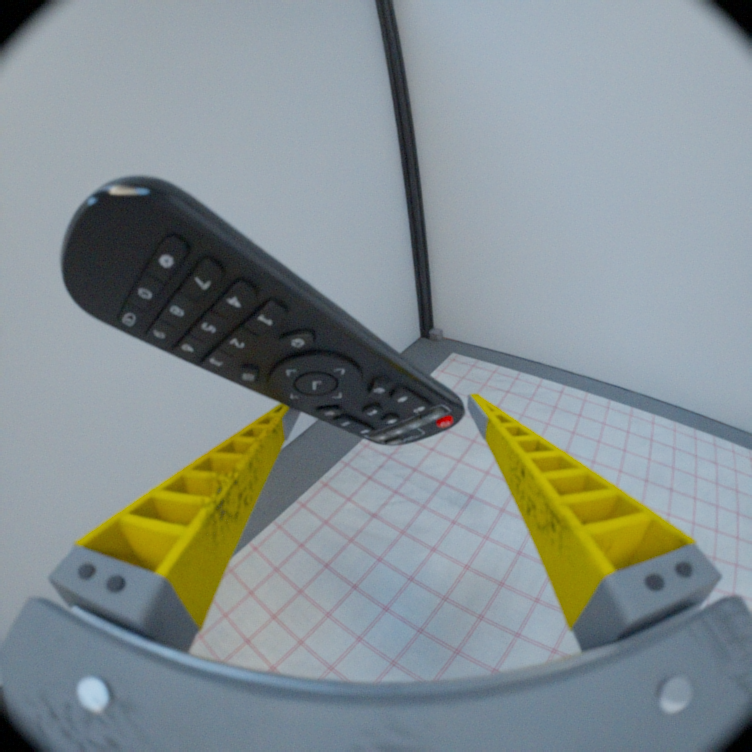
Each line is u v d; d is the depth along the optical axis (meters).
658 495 0.283
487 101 0.337
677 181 0.242
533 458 0.096
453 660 0.208
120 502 0.270
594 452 0.356
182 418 0.316
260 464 0.106
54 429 0.204
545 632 0.209
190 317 0.086
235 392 0.363
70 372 0.210
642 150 0.252
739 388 0.291
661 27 0.120
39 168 0.129
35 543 0.185
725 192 0.201
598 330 0.425
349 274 0.450
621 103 0.232
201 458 0.095
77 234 0.053
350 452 0.423
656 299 0.341
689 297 0.304
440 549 0.299
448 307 0.584
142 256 0.065
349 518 0.343
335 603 0.265
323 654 0.224
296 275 0.091
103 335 0.229
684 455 0.312
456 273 0.535
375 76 0.355
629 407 0.402
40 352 0.182
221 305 0.082
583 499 0.072
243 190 0.293
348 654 0.223
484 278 0.507
